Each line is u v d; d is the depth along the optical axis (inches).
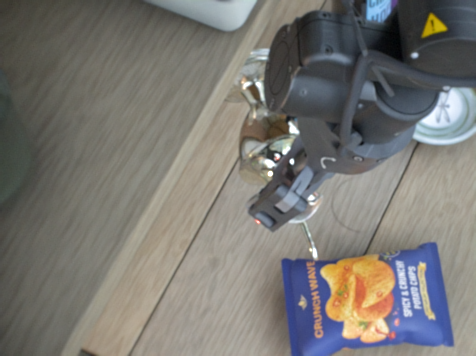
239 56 28.04
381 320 40.57
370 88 30.56
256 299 42.89
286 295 41.88
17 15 28.41
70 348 24.78
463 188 44.87
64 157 26.65
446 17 28.19
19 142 26.84
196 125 27.04
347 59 29.36
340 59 29.29
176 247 43.85
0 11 28.47
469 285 43.08
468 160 45.41
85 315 24.96
